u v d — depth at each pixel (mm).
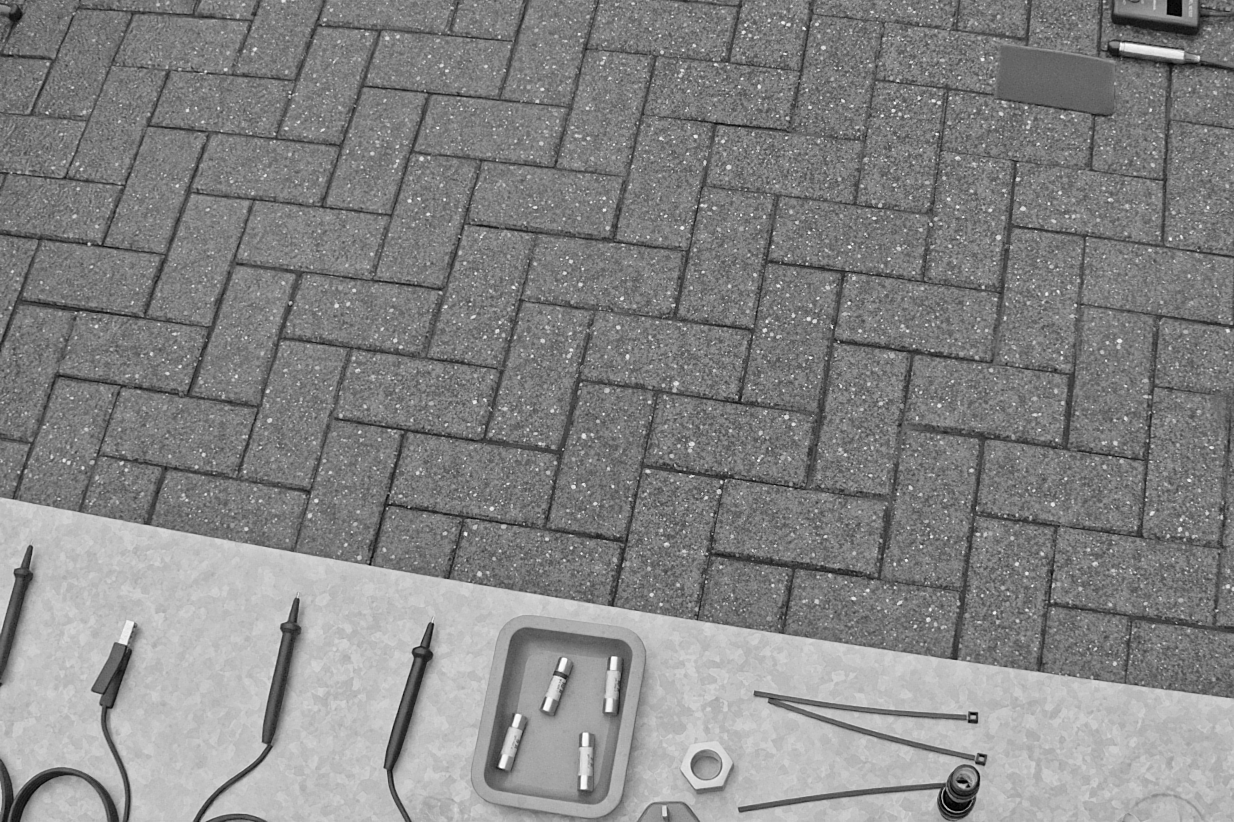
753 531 1992
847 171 2189
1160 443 1980
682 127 2245
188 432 2130
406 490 2064
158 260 2246
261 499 2080
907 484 1997
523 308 2154
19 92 2404
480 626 1138
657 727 1095
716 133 2238
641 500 2025
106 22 2442
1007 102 2207
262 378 2153
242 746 1119
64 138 2356
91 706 1142
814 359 2080
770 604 1952
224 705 1132
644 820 1046
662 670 1111
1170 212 2112
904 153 2190
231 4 2427
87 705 1142
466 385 2114
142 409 2152
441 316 2161
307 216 2249
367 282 2195
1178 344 2034
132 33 2426
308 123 2314
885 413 2037
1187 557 1918
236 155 2305
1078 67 2216
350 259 2212
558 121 2269
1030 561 1939
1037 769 1055
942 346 2066
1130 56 2209
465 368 2124
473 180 2246
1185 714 1057
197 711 1132
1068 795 1045
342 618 1151
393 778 1099
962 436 2018
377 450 2090
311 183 2271
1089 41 2236
